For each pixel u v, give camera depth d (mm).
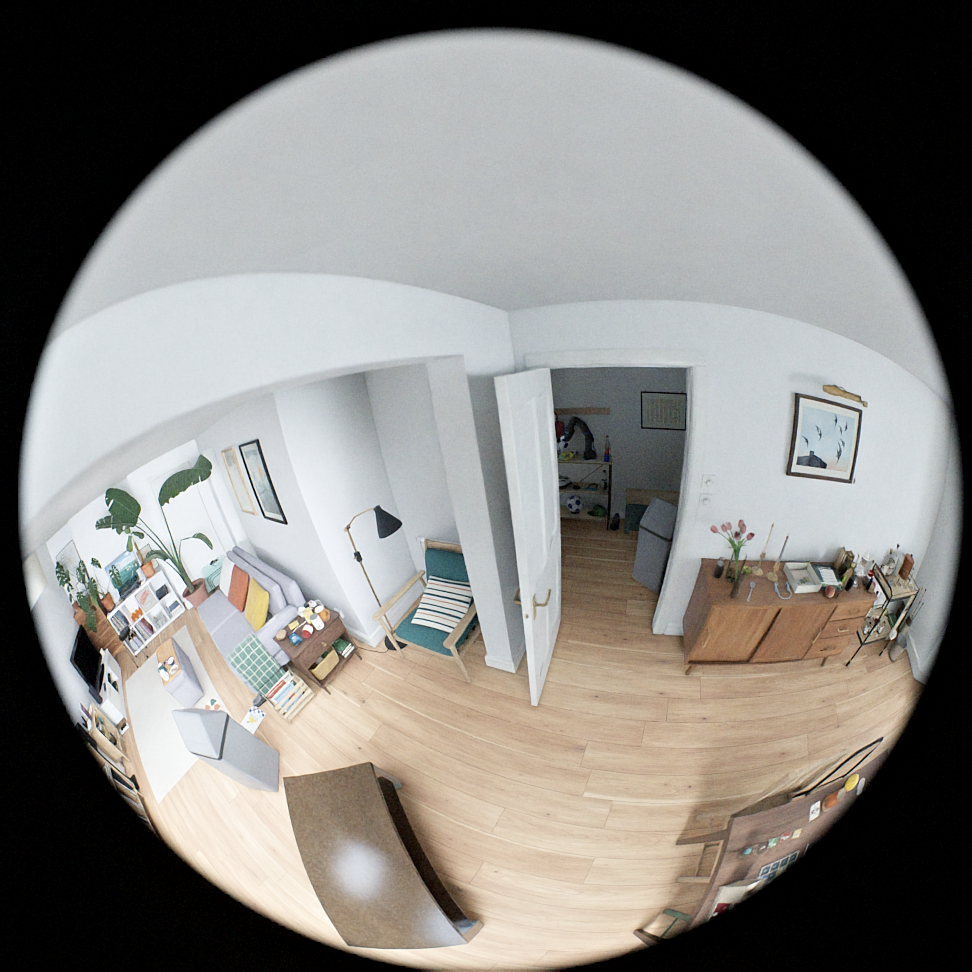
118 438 181
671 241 455
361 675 2050
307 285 476
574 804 1006
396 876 438
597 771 1177
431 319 918
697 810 682
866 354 495
